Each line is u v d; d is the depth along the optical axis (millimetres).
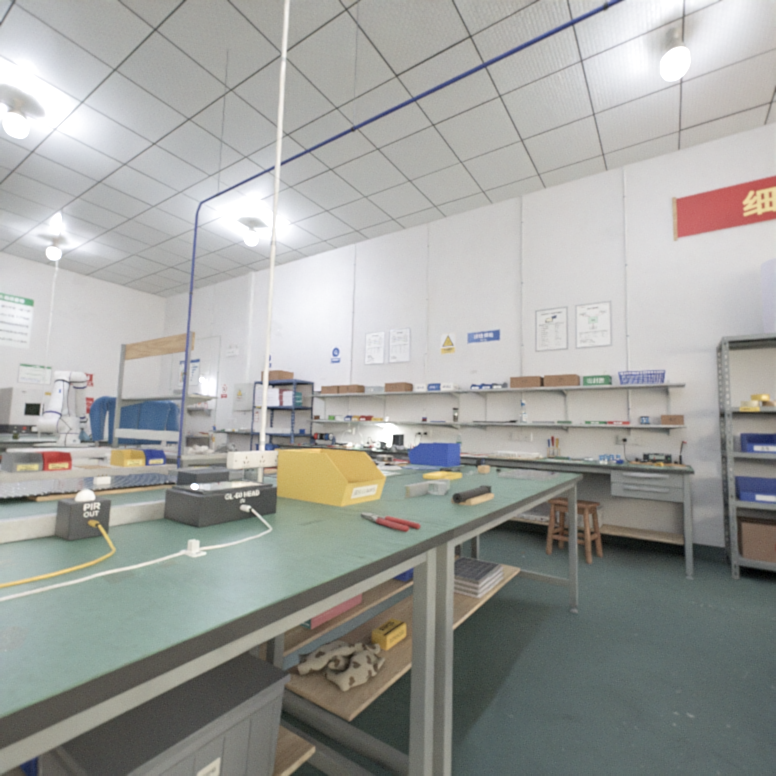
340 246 6169
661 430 3780
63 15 2777
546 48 2913
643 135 3722
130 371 8329
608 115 3503
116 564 666
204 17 2763
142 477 1579
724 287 3619
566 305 4340
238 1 2652
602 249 4195
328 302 6254
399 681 1677
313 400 6243
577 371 4222
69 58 3106
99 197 5017
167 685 460
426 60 3036
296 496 1323
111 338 8059
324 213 5235
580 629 2174
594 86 3217
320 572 656
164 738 790
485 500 1399
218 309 7832
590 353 4169
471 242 5018
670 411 3742
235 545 791
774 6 2587
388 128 3729
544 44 2883
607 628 2194
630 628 2202
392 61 3056
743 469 3440
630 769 1267
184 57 3069
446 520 1070
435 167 4259
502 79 3179
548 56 2974
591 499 4045
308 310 6478
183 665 476
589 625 2223
